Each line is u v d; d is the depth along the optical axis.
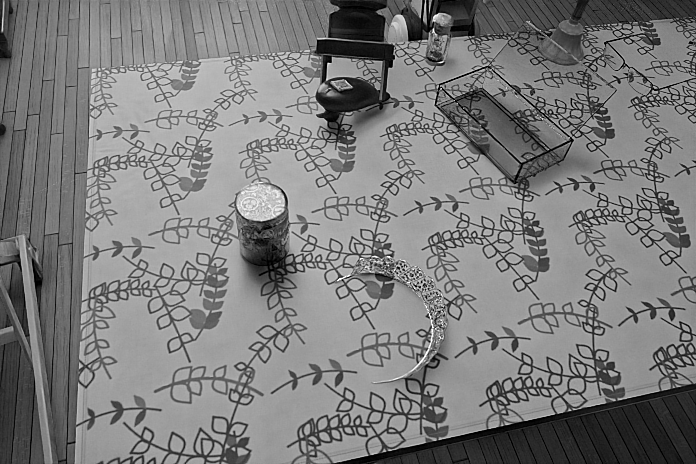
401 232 0.806
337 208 0.824
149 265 0.748
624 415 1.498
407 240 0.798
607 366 0.704
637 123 0.975
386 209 0.829
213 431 0.628
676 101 1.017
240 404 0.647
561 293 0.762
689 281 0.787
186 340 0.689
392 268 0.754
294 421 0.640
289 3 2.517
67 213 1.771
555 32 1.053
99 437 0.616
